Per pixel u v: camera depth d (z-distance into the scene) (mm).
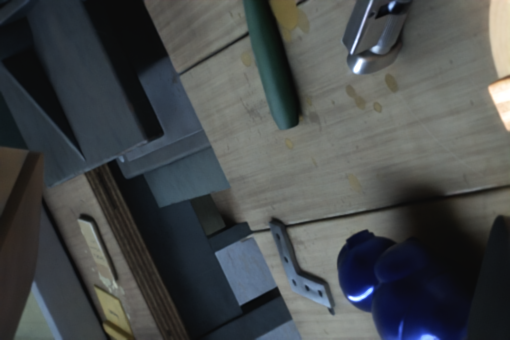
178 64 1010
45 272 1863
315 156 863
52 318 1859
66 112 1284
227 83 941
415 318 712
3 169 166
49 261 1867
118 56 1106
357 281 760
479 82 655
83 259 1830
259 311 1727
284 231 963
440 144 715
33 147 1467
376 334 902
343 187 846
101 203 1636
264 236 1008
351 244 771
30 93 1283
